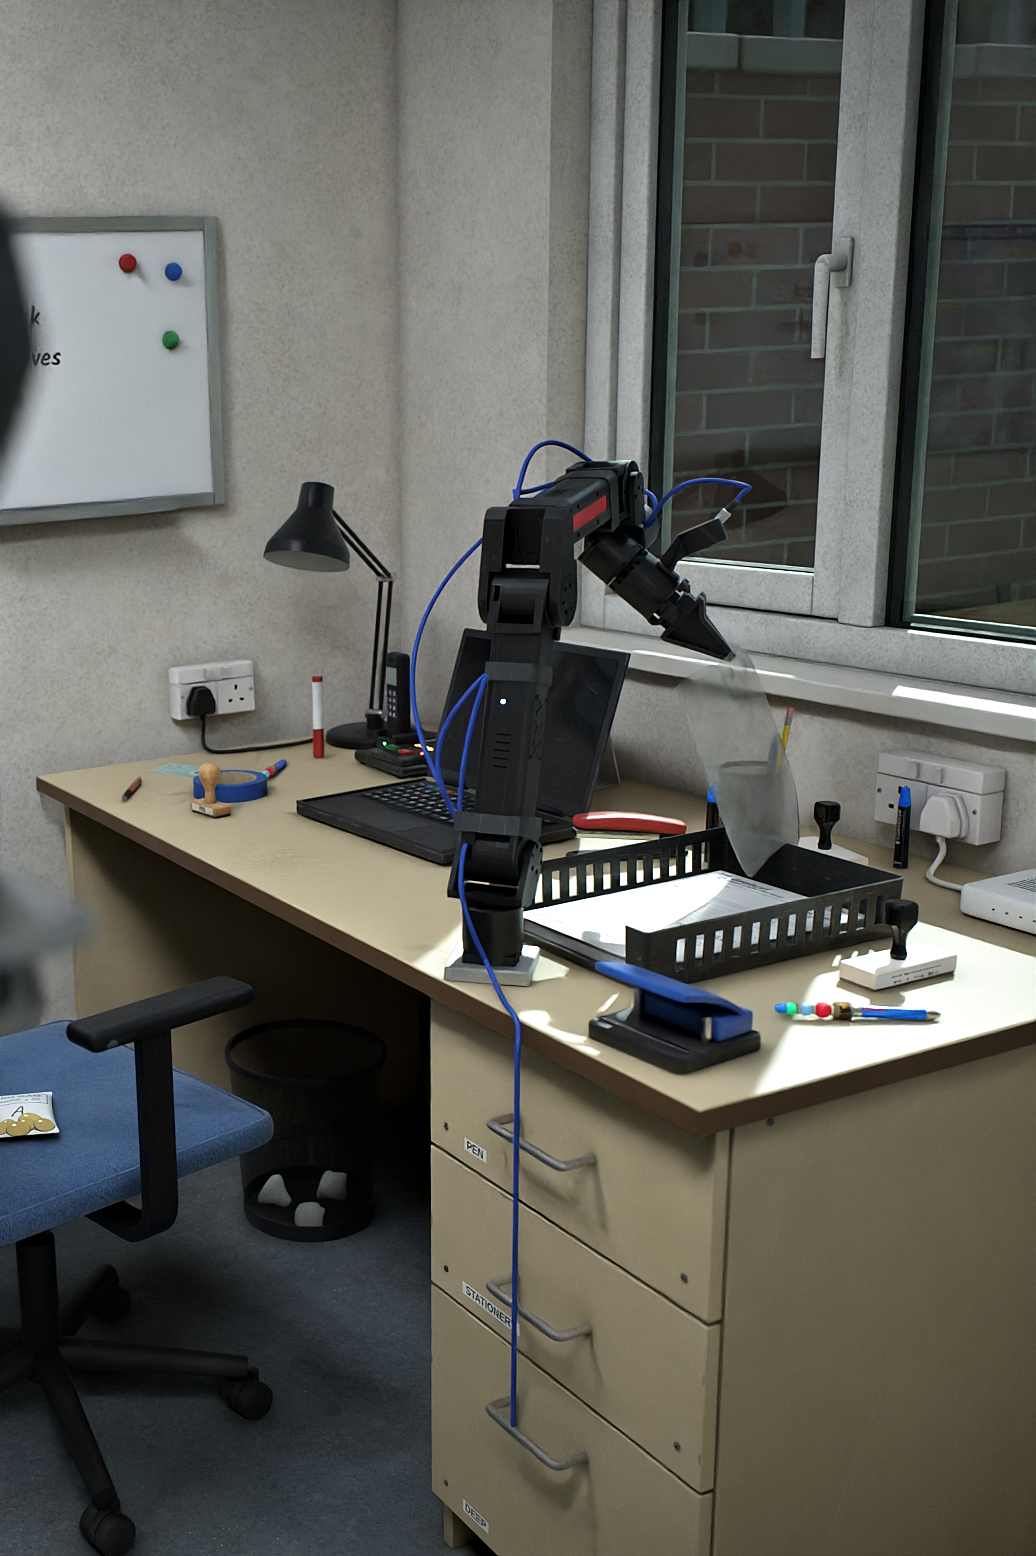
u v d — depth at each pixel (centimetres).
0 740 270.7
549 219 245.3
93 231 257.5
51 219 254.1
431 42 264.8
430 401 279.2
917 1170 148.9
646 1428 152.3
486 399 265.2
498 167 254.2
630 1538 156.9
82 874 272.3
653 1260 147.8
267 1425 216.4
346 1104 276.8
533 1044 154.5
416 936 181.0
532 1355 167.6
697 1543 148.0
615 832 204.4
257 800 245.0
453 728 240.3
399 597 295.7
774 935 169.0
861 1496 155.5
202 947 284.5
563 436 254.4
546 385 251.3
